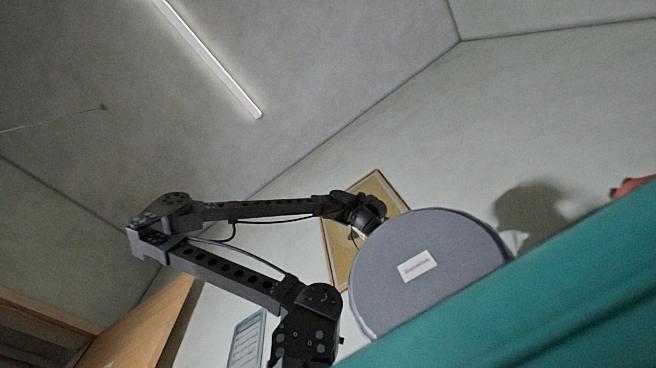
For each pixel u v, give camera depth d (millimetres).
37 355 2798
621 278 72
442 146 1377
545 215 792
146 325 1596
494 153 1112
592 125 926
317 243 1408
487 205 942
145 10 1929
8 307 1750
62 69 2005
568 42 1388
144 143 2362
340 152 2190
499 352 75
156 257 429
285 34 2161
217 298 1617
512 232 814
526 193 884
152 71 2115
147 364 1254
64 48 1948
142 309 1839
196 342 1403
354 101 2526
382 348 101
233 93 2300
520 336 76
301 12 2109
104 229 2584
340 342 368
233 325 1318
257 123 2459
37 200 2241
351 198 650
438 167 1268
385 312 198
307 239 1497
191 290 1938
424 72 2408
